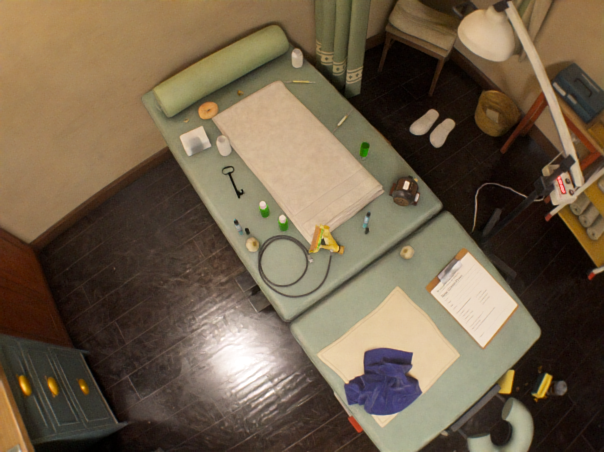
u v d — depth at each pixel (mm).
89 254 2142
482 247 1984
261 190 1479
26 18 1102
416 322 1293
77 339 1954
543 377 1777
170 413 1823
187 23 1639
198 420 1814
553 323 1960
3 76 1204
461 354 1248
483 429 1765
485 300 1311
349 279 1415
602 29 1513
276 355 1943
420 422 1168
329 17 1916
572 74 1656
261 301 1891
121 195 2281
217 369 1915
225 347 1957
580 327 1941
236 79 1684
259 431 1798
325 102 1628
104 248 2155
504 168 2331
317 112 1609
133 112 1884
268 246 1398
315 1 1925
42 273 2066
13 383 1129
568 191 1313
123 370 1900
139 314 2016
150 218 2222
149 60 1680
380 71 2586
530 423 1135
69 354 1689
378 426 1168
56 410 1277
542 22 1789
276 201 1456
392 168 1509
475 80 2597
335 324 1297
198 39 1765
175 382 1885
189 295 2057
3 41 1108
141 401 1841
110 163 2063
